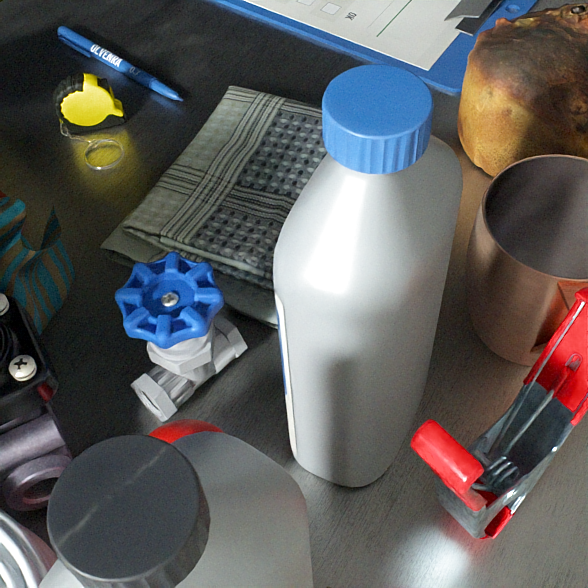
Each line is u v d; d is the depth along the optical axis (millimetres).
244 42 670
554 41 510
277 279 315
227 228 530
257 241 518
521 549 421
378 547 424
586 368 346
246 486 242
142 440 209
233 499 234
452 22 668
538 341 441
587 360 344
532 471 366
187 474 203
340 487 444
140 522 196
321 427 391
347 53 657
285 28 679
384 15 677
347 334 313
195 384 466
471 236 444
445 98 621
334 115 276
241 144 578
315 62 652
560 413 366
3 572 369
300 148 566
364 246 294
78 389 487
